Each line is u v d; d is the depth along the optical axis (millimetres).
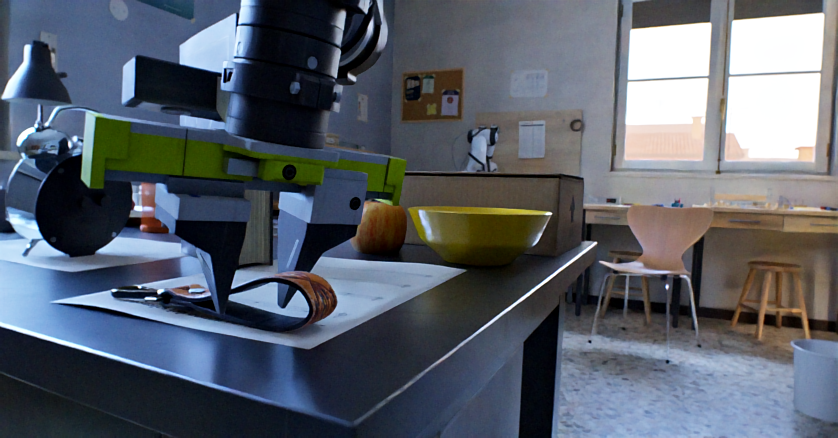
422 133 4492
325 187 298
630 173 3739
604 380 2331
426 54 4436
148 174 246
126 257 546
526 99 4079
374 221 629
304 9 254
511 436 994
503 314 353
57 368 259
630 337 3050
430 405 242
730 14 3459
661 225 3033
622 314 3637
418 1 4443
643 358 2660
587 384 2277
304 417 189
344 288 412
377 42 338
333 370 232
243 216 268
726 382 2334
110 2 2209
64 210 511
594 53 3836
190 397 215
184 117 574
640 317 3560
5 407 297
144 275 447
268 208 512
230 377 219
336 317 325
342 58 317
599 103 3840
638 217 3132
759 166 3434
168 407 222
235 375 221
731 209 3089
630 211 3168
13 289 372
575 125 3900
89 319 300
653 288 3742
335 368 234
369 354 256
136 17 2332
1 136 1927
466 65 4283
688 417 1953
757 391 2230
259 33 254
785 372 2484
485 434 828
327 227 309
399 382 220
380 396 204
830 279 3268
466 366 287
